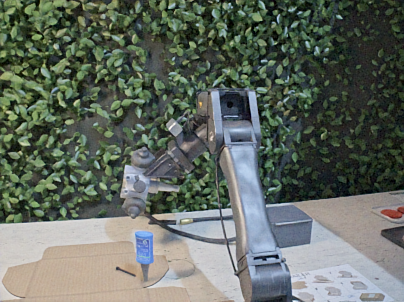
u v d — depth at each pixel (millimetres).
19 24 966
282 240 870
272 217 887
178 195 1192
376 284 697
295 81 1208
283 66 1196
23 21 938
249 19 1078
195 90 1120
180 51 1063
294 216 892
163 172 860
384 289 677
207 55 1124
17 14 946
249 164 604
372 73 1287
